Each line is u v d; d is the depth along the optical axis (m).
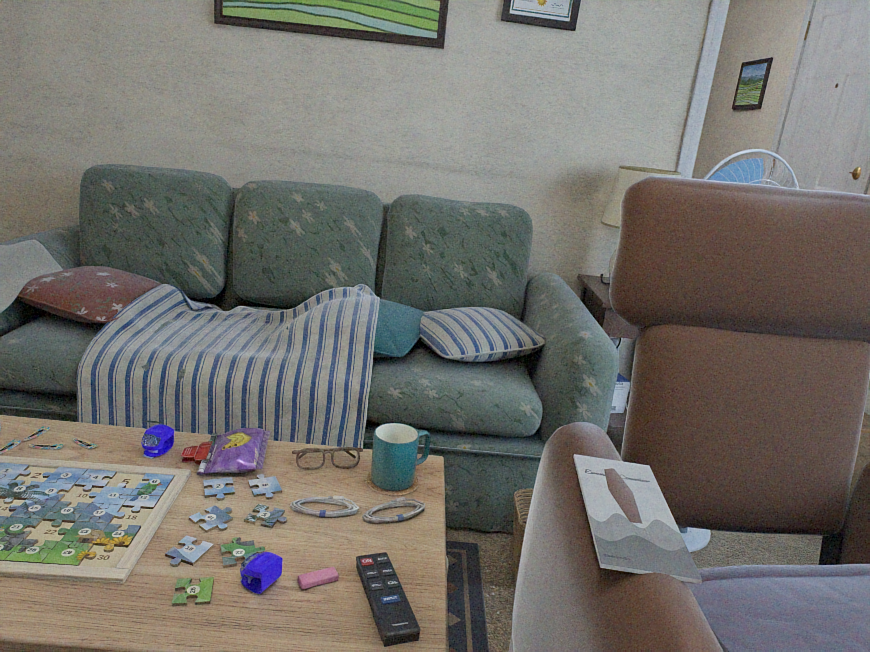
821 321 1.132
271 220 2.147
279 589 0.931
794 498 1.169
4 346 1.745
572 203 2.467
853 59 3.473
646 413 1.170
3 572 0.899
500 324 1.949
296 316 2.083
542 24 2.260
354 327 1.871
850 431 1.169
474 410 1.751
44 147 2.417
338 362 1.802
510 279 2.191
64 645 0.808
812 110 3.809
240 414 1.745
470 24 2.281
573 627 0.870
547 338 1.912
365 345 1.830
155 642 0.820
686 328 1.152
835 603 0.899
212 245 2.182
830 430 1.162
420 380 1.784
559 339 1.813
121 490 1.105
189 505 1.099
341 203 2.157
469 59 2.316
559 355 1.771
